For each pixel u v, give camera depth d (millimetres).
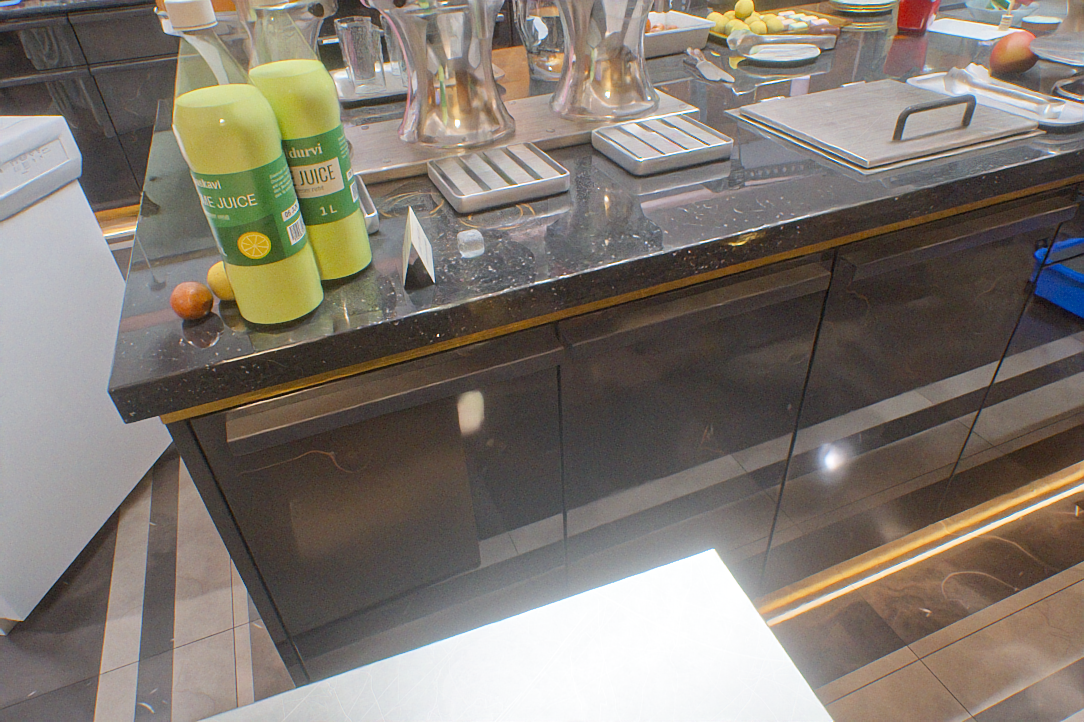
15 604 1351
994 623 1330
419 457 780
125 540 1611
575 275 694
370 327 637
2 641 1411
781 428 1017
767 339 896
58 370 1425
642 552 1055
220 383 611
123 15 2697
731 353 884
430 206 848
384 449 754
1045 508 1546
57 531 1441
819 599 1391
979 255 970
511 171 866
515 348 736
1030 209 937
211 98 549
